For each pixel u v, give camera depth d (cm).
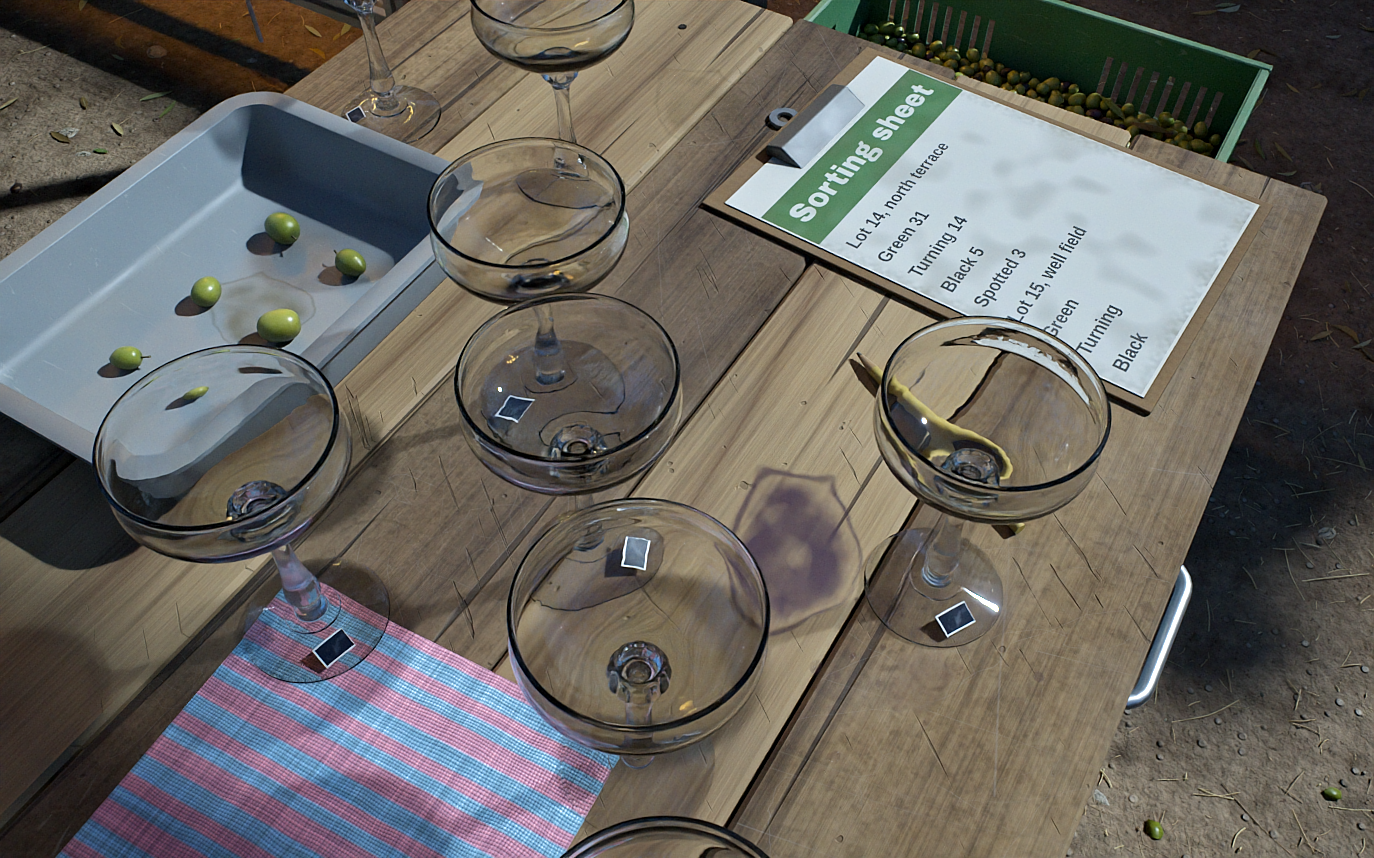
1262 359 70.2
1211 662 152.7
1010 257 74.5
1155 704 148.8
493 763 53.5
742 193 78.1
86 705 55.3
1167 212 77.4
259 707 55.1
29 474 63.5
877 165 80.0
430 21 90.9
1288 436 176.3
